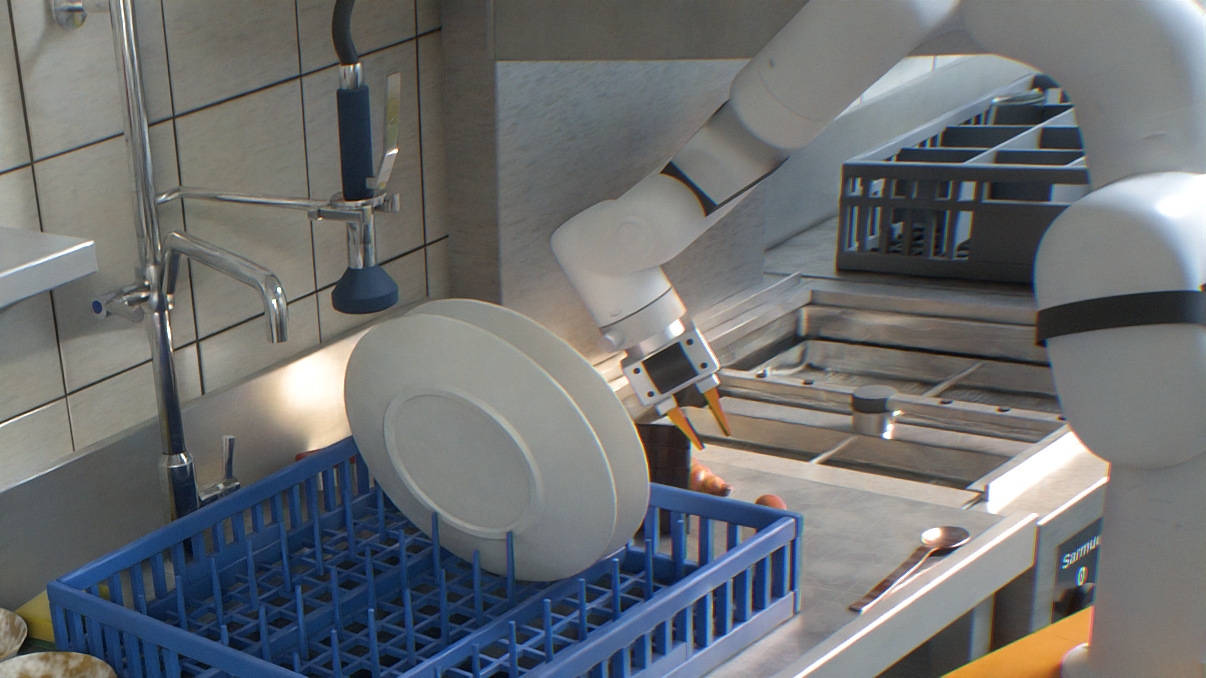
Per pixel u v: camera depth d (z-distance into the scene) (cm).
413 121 212.8
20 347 181.8
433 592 176.4
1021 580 178.1
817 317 246.6
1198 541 137.5
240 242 198.9
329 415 212.5
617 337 170.0
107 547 193.7
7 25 171.7
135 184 175.2
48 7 174.3
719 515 166.3
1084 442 133.6
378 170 157.2
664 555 173.5
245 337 202.9
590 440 156.1
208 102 190.8
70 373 187.0
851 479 189.8
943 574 165.3
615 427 159.6
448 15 208.5
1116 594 142.8
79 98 179.3
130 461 192.9
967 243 250.9
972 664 153.3
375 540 190.5
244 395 202.1
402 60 209.0
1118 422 130.5
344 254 210.5
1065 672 148.7
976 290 236.3
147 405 195.4
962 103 290.9
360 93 156.2
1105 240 127.2
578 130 218.5
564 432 157.1
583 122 218.8
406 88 210.6
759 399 232.0
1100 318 128.1
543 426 158.0
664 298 169.1
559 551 167.4
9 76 173.1
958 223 239.2
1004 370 229.7
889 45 142.4
